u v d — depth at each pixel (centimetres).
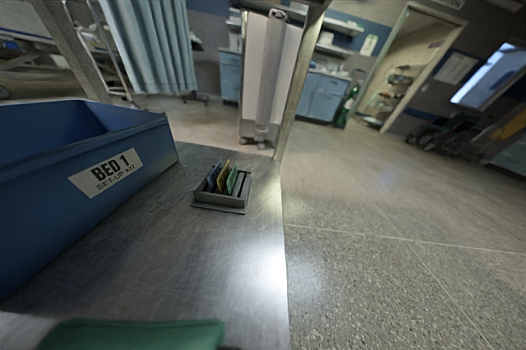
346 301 39.9
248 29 65.1
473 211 100.6
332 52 223.7
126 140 24.3
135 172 27.4
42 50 130.3
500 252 68.7
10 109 23.5
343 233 61.0
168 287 17.7
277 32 65.9
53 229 16.8
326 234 58.9
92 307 14.9
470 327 39.3
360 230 64.2
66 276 16.4
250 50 70.7
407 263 53.9
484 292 49.2
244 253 23.2
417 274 50.7
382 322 37.1
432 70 234.1
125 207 25.8
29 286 15.1
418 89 254.8
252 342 15.1
